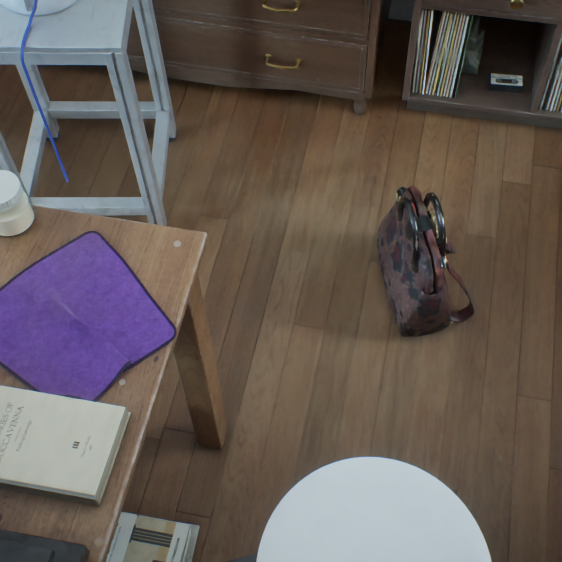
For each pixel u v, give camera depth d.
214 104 2.755
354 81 2.587
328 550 1.312
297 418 2.170
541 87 2.520
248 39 2.533
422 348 2.277
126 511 2.047
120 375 1.359
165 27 2.559
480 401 2.195
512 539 2.010
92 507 1.247
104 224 1.518
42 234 1.507
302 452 2.122
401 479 1.375
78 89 2.791
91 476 1.244
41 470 1.250
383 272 2.310
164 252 1.486
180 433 2.150
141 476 2.092
